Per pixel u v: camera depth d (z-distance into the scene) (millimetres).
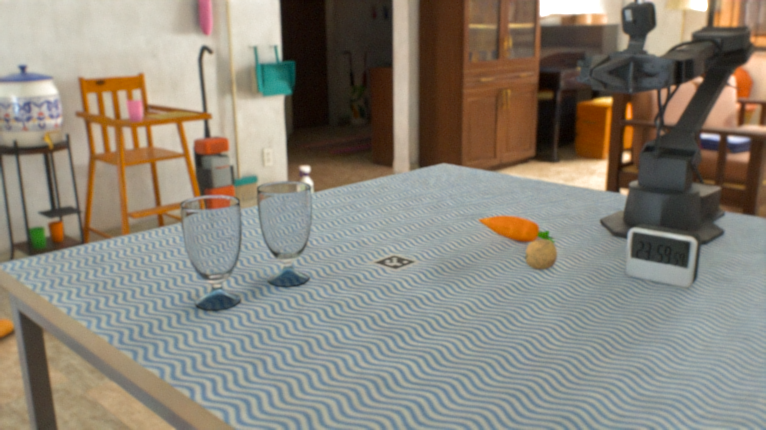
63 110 3644
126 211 3394
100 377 2501
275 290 1054
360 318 952
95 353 928
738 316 945
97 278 1111
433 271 1127
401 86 5509
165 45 3981
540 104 6198
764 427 688
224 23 4224
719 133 3852
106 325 938
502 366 817
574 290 1042
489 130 5550
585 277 1093
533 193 1620
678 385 769
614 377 788
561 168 5895
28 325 1191
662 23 7372
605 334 896
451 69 5260
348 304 1000
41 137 3216
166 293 1047
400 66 5475
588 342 874
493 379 787
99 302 1015
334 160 6331
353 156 6507
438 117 5439
